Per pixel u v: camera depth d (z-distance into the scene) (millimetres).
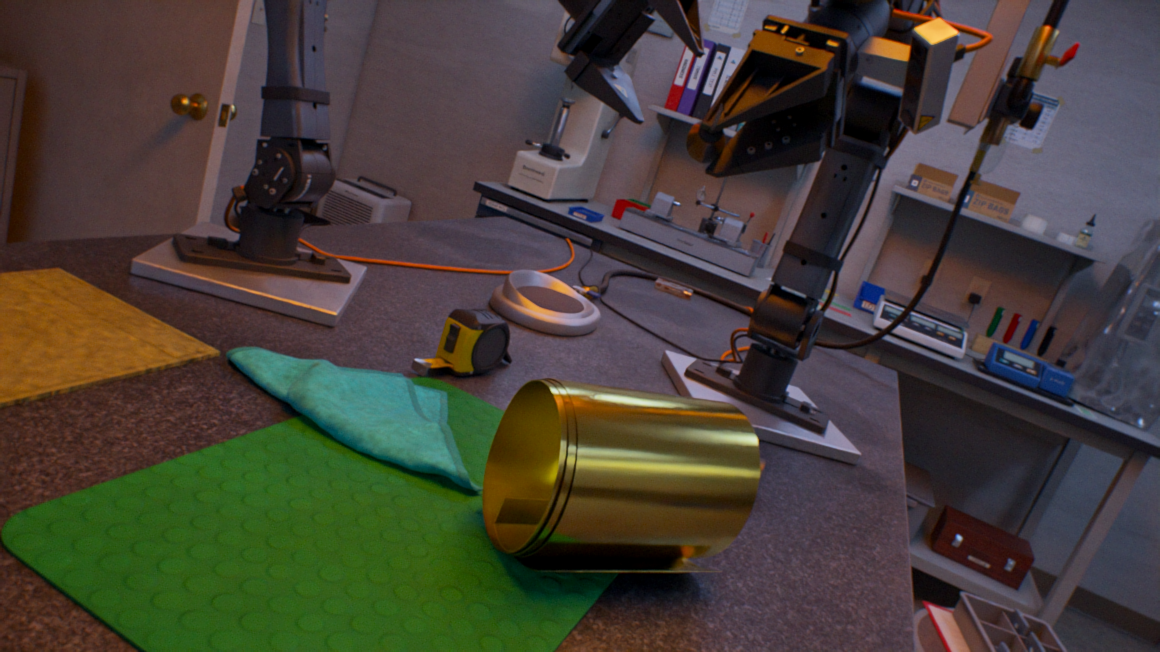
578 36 718
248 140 3480
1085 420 2402
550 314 1087
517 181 3068
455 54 3783
